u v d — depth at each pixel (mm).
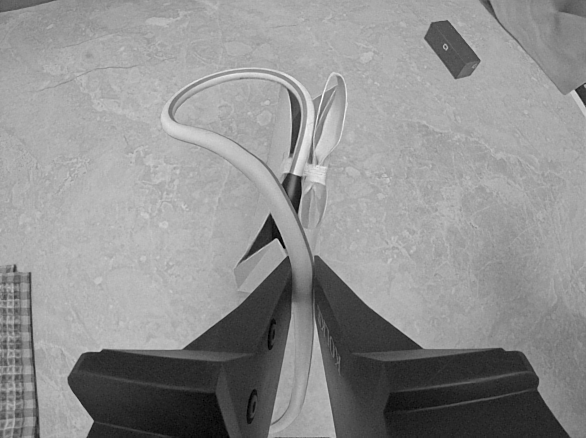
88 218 298
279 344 99
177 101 189
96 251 290
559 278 295
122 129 325
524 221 312
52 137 322
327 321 94
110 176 311
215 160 318
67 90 340
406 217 308
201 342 74
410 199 313
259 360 75
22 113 331
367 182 316
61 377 255
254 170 116
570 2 382
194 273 288
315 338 277
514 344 276
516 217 313
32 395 243
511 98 357
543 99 362
